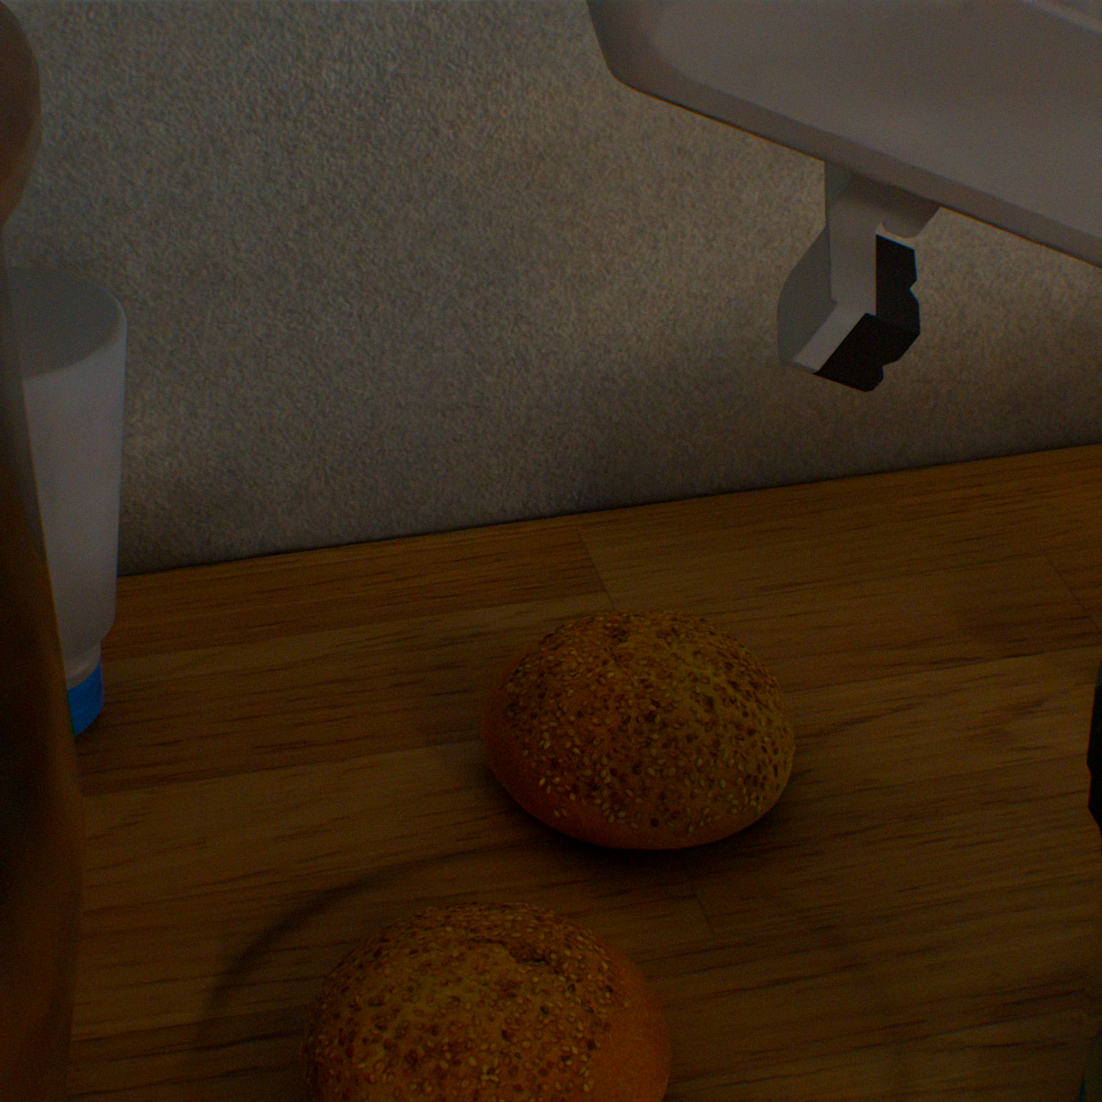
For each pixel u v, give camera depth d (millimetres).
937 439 852
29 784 471
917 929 672
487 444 816
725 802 687
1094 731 563
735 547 809
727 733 688
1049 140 399
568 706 692
